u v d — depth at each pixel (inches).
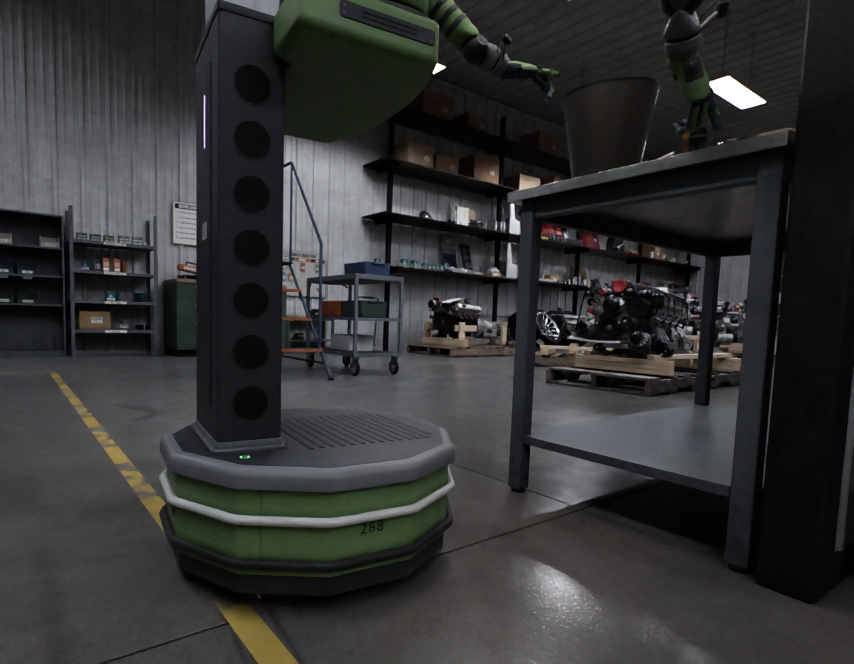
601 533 51.61
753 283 42.60
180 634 33.46
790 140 40.02
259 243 38.20
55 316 230.61
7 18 213.42
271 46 37.42
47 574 40.52
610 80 57.59
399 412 114.89
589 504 59.81
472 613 36.84
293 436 43.76
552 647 33.25
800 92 39.09
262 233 38.21
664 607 38.37
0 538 46.57
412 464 37.51
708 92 41.36
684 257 545.83
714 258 88.39
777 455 40.74
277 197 38.55
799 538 39.74
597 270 469.17
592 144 59.30
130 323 249.62
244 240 37.67
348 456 38.20
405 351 329.86
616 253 442.67
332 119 48.48
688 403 141.16
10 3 213.38
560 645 33.48
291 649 32.29
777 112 382.10
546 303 430.97
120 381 151.80
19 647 31.72
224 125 36.36
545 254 423.76
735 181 43.66
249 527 35.30
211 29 37.64
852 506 45.97
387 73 39.05
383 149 325.20
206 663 30.77
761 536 41.77
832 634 35.57
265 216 38.25
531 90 359.56
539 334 374.94
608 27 280.64
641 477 71.06
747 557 43.47
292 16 33.51
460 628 35.01
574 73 333.34
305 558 35.41
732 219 67.46
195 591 38.68
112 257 242.52
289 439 42.90
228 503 35.62
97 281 240.09
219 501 36.07
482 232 357.32
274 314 39.20
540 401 136.97
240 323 38.05
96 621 34.59
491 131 378.09
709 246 87.56
